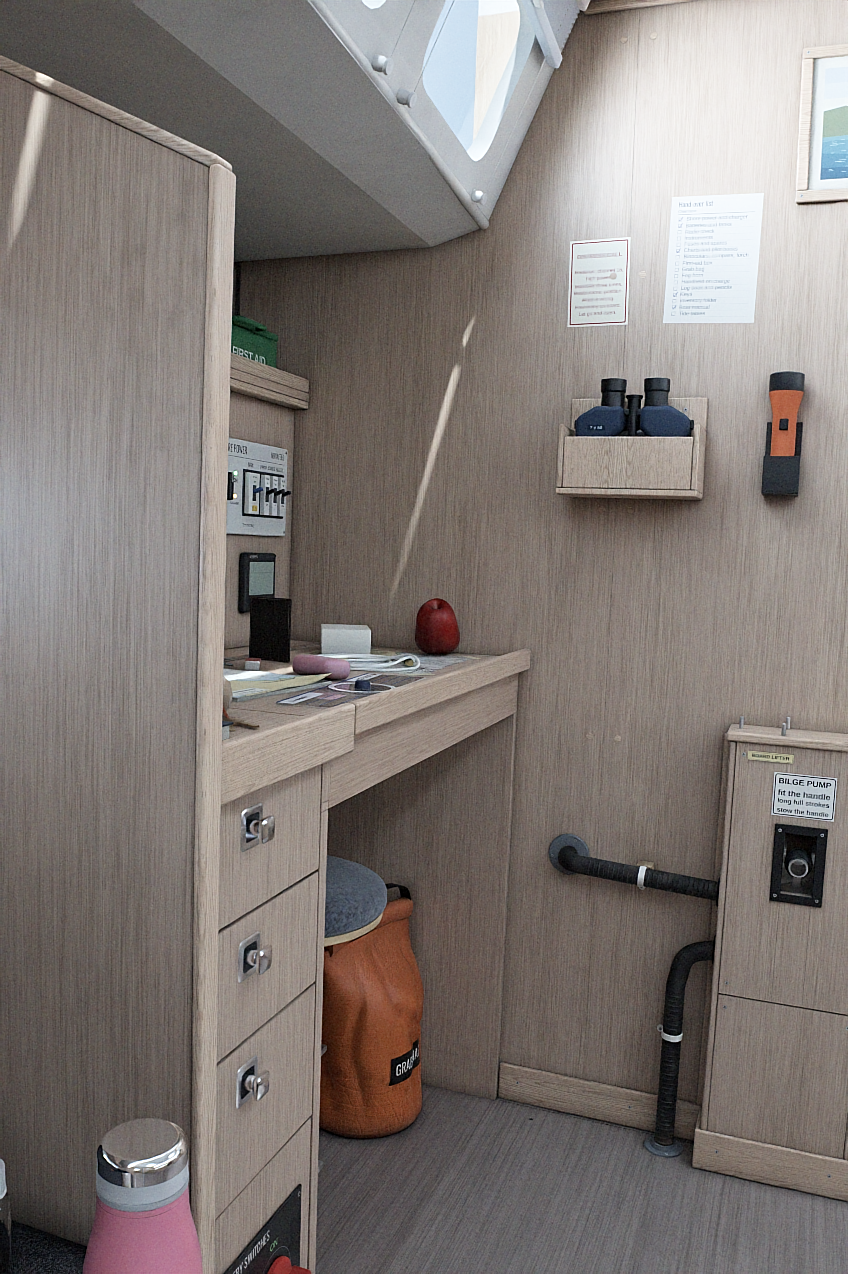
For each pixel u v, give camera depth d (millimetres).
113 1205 576
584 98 1751
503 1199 1622
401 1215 1573
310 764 1028
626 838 1817
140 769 789
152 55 1147
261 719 1116
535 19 1552
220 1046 951
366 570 1960
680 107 1695
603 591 1801
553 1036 1892
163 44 1120
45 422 798
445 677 1401
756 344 1681
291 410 1975
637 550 1775
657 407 1674
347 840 1993
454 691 1440
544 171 1785
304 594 2011
